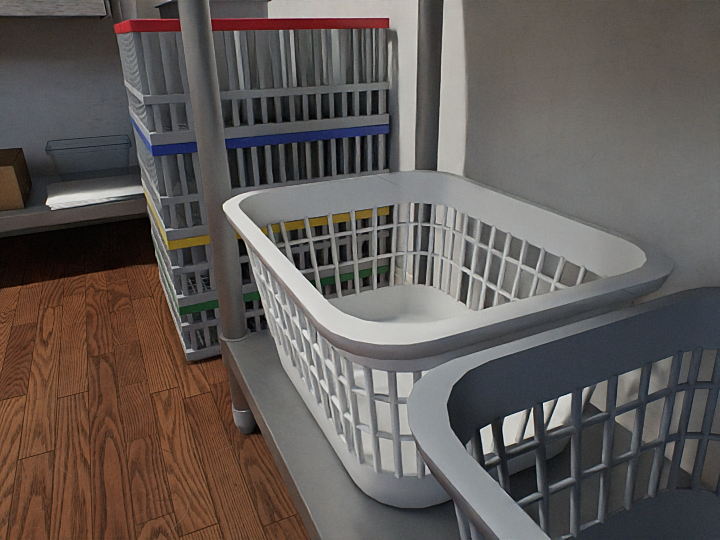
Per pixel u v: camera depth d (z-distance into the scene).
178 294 1.162
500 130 0.912
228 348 0.902
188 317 1.176
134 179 1.809
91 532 0.811
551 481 0.621
